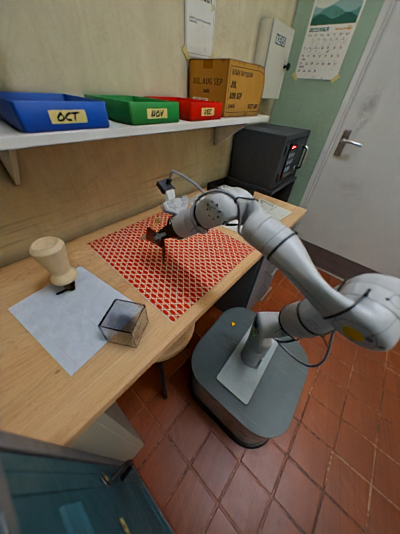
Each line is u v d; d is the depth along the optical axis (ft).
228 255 2.479
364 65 3.497
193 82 2.661
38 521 0.644
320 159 4.551
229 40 2.931
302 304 1.526
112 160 2.466
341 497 2.613
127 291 1.966
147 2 1.999
